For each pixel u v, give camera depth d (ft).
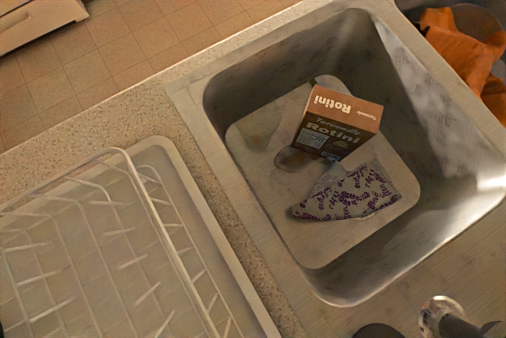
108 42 4.952
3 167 1.253
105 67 4.813
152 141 1.215
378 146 1.919
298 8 1.488
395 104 1.682
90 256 1.140
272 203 1.816
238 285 1.067
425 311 1.073
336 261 1.678
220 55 1.407
